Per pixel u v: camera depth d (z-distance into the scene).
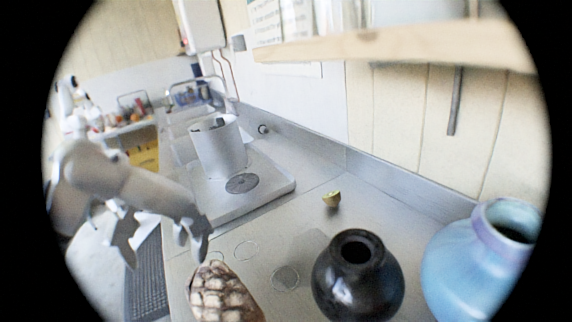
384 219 0.535
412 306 0.345
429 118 0.444
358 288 0.276
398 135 0.530
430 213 0.505
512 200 0.235
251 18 0.947
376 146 0.607
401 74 0.463
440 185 0.462
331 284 0.294
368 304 0.269
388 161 0.581
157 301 1.300
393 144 0.553
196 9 1.183
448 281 0.235
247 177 0.721
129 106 2.328
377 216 0.547
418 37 0.151
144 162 2.187
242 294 0.319
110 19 1.941
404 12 0.184
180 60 2.451
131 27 2.081
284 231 0.550
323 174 0.751
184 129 1.692
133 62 2.209
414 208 0.544
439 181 0.474
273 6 0.764
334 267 0.303
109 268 1.572
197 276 0.355
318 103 0.764
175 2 1.225
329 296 0.290
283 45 0.312
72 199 0.179
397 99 0.495
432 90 0.417
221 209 0.653
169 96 1.397
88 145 0.189
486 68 0.319
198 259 0.291
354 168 0.701
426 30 0.144
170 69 2.429
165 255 0.525
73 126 1.417
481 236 0.213
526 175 0.314
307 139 0.900
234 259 0.494
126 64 2.179
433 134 0.449
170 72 2.439
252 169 0.841
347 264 0.283
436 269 0.256
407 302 0.353
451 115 0.386
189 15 1.177
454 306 0.218
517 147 0.316
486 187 0.385
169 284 0.449
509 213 0.241
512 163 0.331
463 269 0.233
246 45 1.124
